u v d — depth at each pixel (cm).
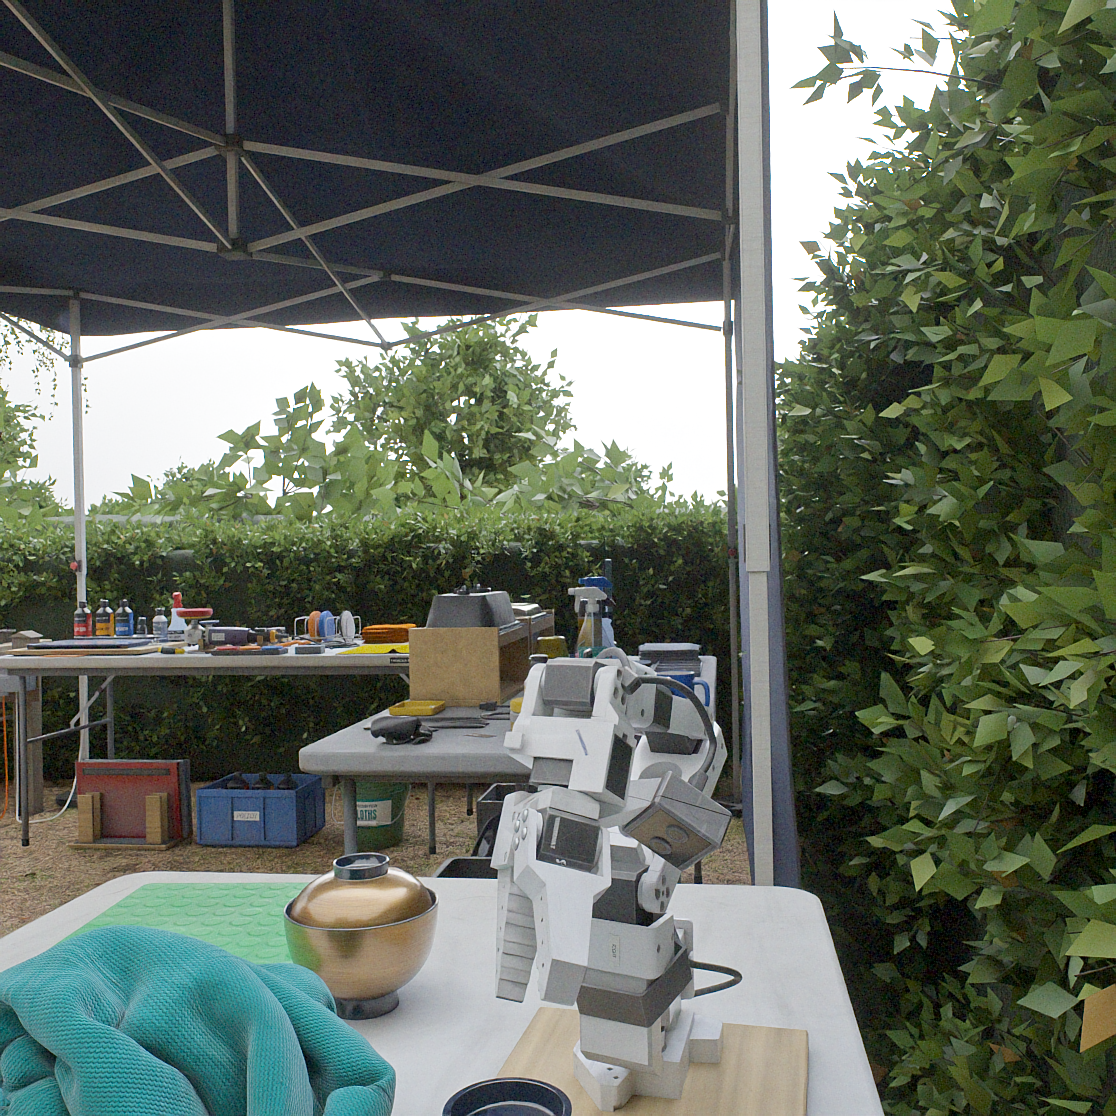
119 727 524.5
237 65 367.8
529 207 420.0
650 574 485.5
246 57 365.9
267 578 520.2
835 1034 73.0
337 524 499.6
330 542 510.3
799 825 376.3
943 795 119.2
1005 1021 128.0
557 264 457.7
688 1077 64.7
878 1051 186.1
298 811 404.3
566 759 53.9
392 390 4961.5
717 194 372.1
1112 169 78.1
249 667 395.9
